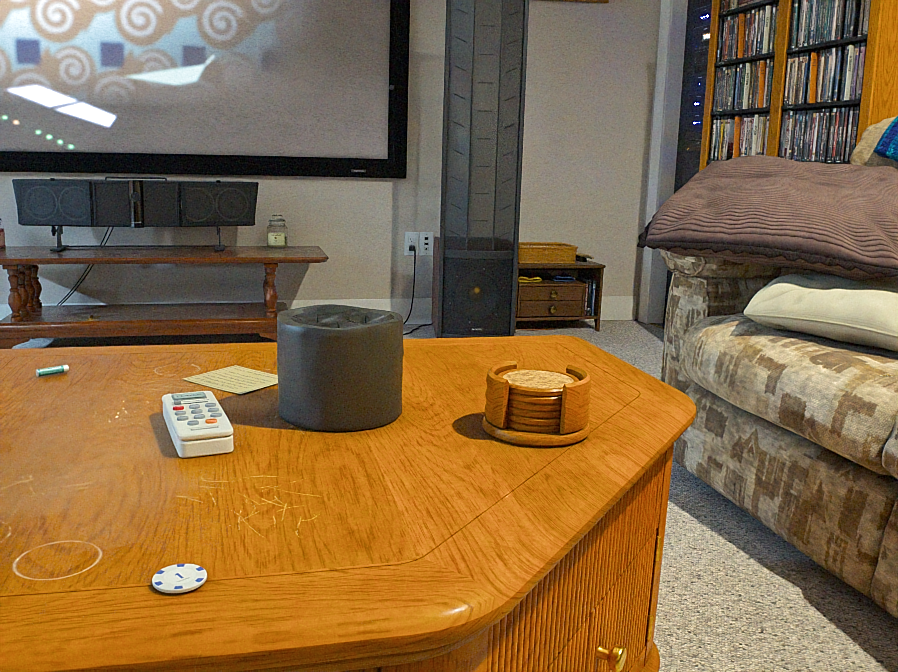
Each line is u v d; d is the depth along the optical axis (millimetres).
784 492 1630
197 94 3469
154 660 503
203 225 3341
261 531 664
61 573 582
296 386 916
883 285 1699
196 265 3631
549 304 3791
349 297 3839
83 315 3214
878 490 1402
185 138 3494
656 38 3951
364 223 3783
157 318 3199
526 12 3130
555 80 3868
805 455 1583
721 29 3084
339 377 901
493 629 651
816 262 1665
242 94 3515
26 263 2979
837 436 1427
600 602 907
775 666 1259
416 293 3918
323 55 3566
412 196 3813
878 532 1388
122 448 841
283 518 690
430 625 551
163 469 789
